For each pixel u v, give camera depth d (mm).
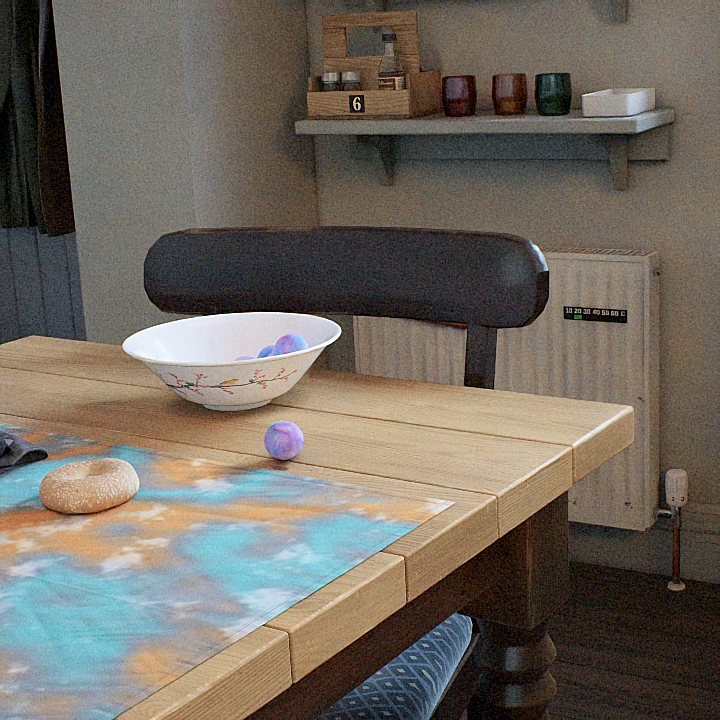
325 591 969
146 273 1726
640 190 2679
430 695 1424
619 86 2650
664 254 2686
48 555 1061
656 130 2616
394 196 2952
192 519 1121
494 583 1351
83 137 2757
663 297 2708
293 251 1694
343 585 978
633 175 2679
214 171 2707
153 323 2782
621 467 2743
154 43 2616
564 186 2755
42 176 2880
